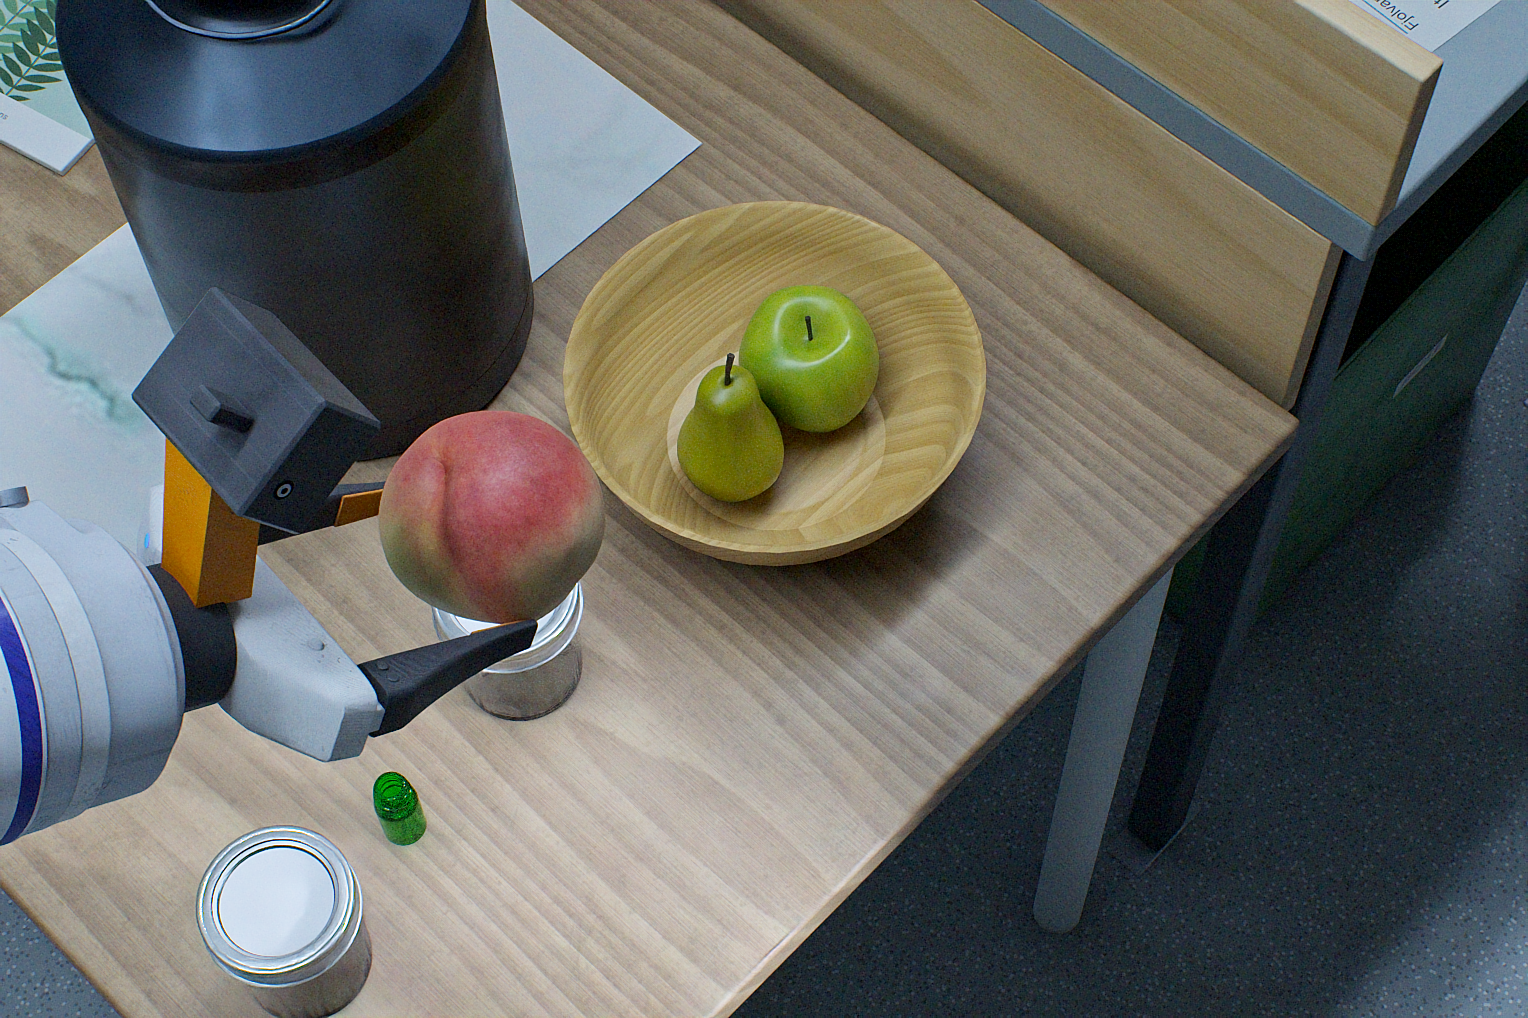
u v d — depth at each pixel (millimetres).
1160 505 1271
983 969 1909
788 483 1272
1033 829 1971
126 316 1344
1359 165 1141
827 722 1208
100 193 1391
